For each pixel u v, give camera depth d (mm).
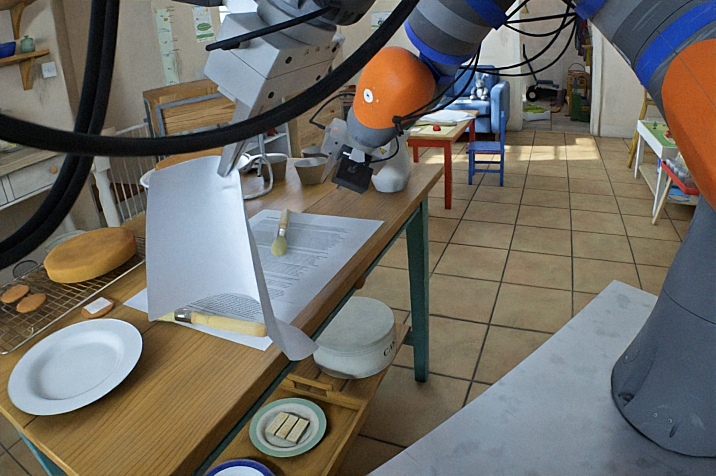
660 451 429
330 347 1186
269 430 1027
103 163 1935
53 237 2304
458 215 2776
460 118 3153
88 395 441
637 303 714
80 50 3231
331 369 1224
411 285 1316
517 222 2596
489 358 1540
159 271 481
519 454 476
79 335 557
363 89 735
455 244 2411
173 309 532
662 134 2613
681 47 338
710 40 313
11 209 2036
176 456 384
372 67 702
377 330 1222
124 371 480
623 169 3370
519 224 2568
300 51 333
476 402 568
